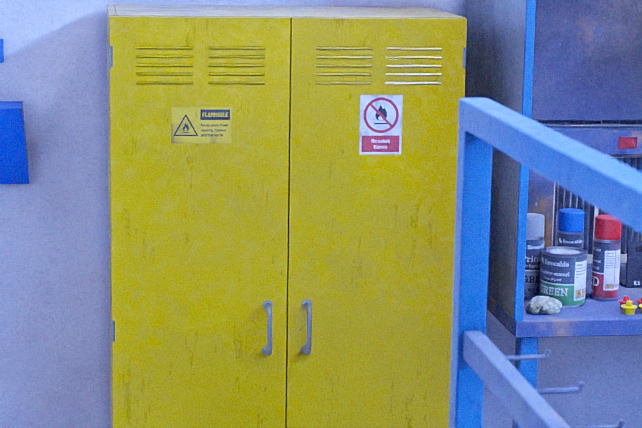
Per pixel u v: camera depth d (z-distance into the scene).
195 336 3.835
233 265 3.815
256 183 3.787
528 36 3.642
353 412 3.924
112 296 3.789
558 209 4.197
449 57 3.794
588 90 4.177
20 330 4.251
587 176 1.660
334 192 3.816
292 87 3.756
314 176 3.802
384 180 3.827
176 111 3.729
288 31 3.731
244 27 3.715
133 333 3.813
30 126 4.157
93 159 4.195
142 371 3.833
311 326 3.824
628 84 4.188
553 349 4.466
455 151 3.838
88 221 4.223
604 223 3.947
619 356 4.496
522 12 3.682
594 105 4.186
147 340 3.820
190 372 3.849
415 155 3.826
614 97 4.190
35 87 4.140
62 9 4.113
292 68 3.748
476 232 2.233
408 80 3.791
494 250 3.961
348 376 3.905
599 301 3.977
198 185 3.769
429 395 3.943
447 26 3.780
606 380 4.504
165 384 3.846
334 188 3.814
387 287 3.877
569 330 3.791
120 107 3.710
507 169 3.829
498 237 3.921
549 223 4.166
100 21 4.132
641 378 4.517
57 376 4.288
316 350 3.882
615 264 3.967
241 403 3.881
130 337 3.813
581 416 4.514
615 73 4.178
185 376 3.849
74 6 4.116
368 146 3.806
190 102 3.730
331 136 3.790
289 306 3.853
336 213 3.826
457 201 2.251
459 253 2.242
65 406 4.306
